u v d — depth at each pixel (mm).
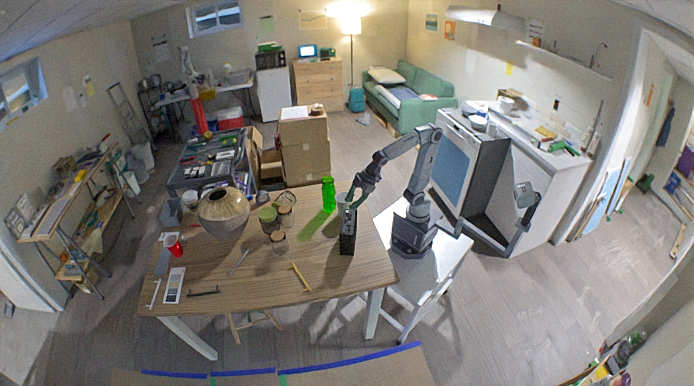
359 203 996
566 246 1860
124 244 2040
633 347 759
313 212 1323
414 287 1153
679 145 1616
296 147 2164
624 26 799
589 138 1373
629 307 1156
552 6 1381
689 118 1276
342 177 2828
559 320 1330
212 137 1837
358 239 1175
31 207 1146
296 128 2069
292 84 4262
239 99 4193
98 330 1288
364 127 3792
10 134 924
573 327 1246
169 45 3313
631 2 583
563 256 1779
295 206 1361
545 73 1732
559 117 1695
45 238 1016
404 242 1297
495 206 1994
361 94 4111
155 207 2488
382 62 4342
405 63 3939
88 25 1659
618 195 2011
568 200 1616
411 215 1198
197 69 3694
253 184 2167
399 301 1673
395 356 1361
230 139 1724
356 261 1078
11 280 907
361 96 4133
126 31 2791
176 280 976
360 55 4195
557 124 1734
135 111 3304
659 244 1517
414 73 3693
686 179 1636
